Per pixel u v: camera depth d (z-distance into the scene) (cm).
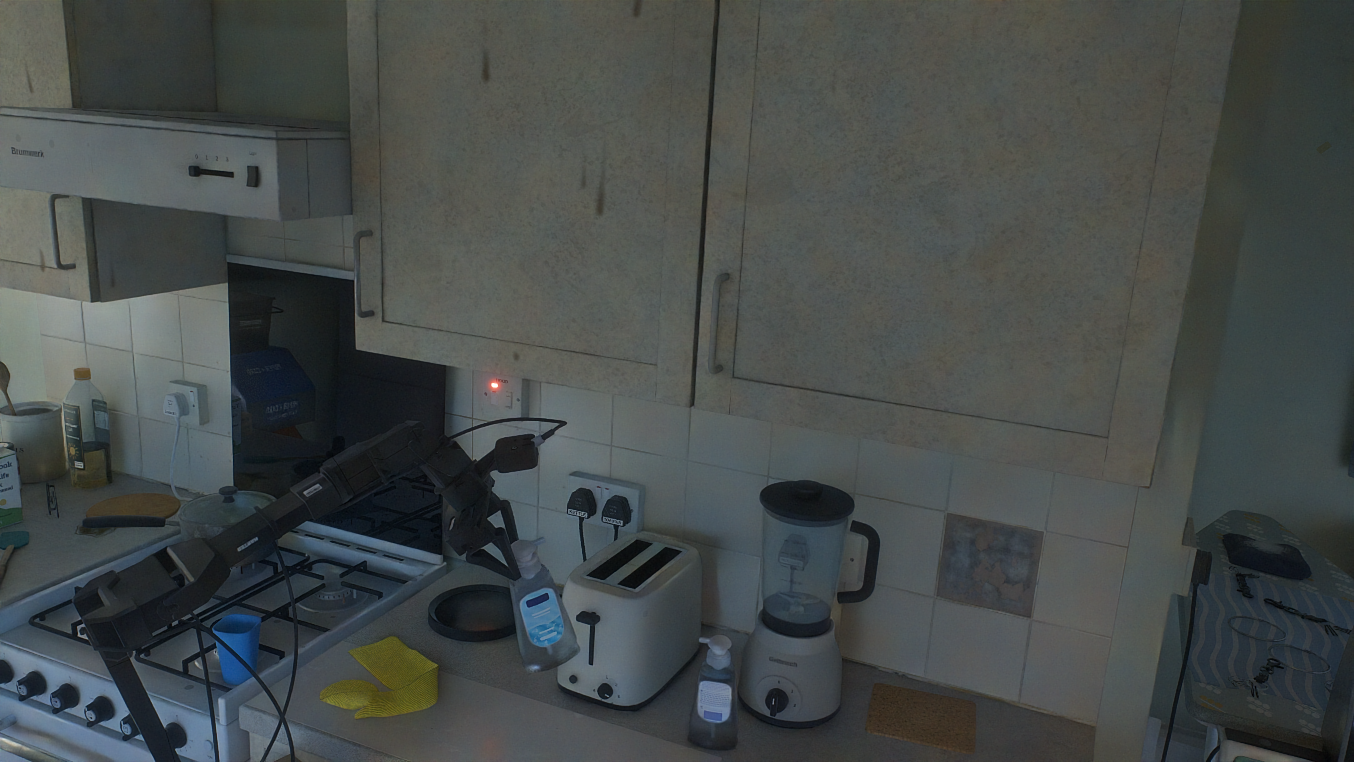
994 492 164.2
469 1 148.0
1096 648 163.1
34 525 216.5
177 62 201.3
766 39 132.1
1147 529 156.9
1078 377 125.7
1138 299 120.9
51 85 184.4
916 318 132.0
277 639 184.7
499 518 204.8
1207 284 146.7
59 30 180.8
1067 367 126.0
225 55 208.5
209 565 104.9
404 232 161.1
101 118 160.8
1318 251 274.0
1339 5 261.2
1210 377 149.1
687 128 138.6
